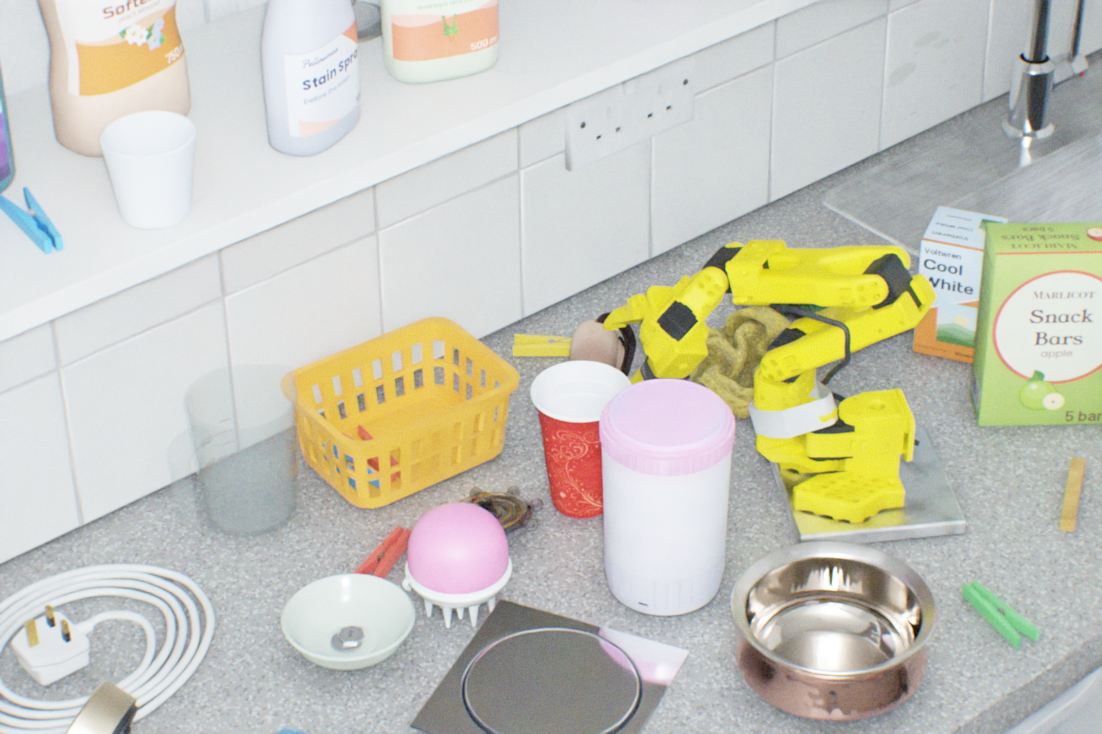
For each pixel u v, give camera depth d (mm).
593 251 2271
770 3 1880
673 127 2255
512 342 2221
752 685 1809
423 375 2133
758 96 2329
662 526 1853
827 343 1908
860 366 2183
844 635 1880
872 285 1870
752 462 2070
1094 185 2551
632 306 2023
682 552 1869
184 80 1716
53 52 1667
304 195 1656
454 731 1733
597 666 1784
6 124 1635
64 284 1562
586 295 2282
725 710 1822
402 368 2119
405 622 1869
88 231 1615
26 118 1742
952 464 2064
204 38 1838
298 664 1869
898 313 1868
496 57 1788
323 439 2094
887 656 1858
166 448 2031
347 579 1903
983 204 2437
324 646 1875
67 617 1916
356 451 1971
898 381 2164
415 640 1890
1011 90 2495
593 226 2256
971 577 1943
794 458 2009
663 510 1844
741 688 1841
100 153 1687
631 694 1759
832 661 1856
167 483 2049
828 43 2363
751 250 1942
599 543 1984
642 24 1847
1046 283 2027
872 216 2386
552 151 2178
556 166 2190
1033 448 2081
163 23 1680
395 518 2014
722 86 2290
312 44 1644
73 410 1949
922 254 2143
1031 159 2474
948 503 1999
